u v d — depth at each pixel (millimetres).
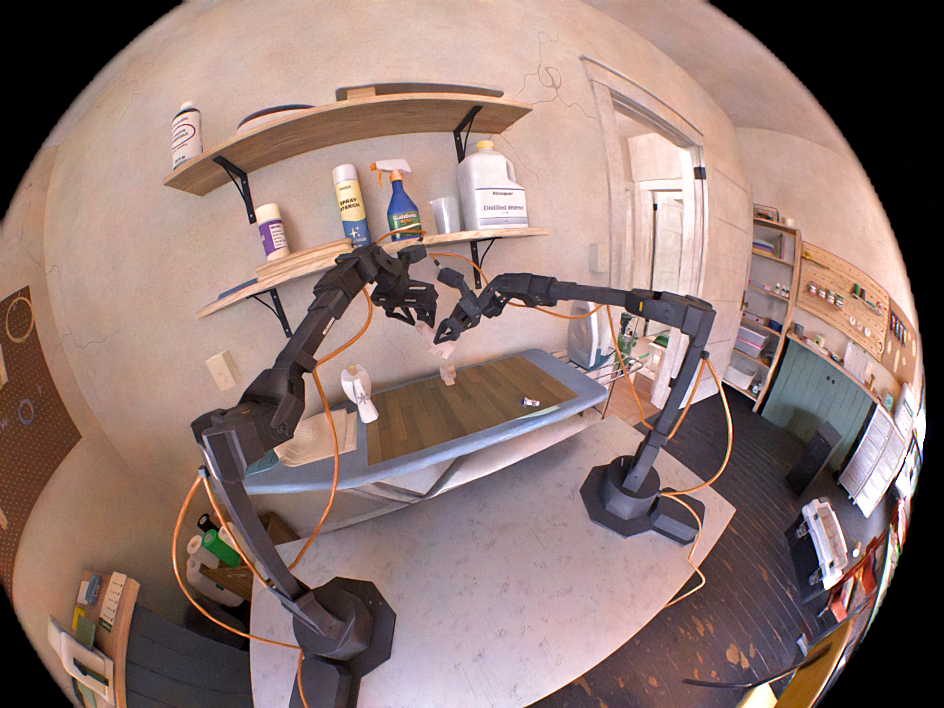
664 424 333
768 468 888
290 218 519
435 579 419
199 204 383
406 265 430
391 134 463
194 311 533
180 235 401
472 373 795
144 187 242
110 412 498
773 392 1086
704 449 1250
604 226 775
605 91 413
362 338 767
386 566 452
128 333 440
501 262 765
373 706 220
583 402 585
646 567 339
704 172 628
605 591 331
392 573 438
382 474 500
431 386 764
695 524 325
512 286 434
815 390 633
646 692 376
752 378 1367
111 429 523
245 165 355
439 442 547
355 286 330
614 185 668
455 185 598
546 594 359
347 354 778
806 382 721
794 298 743
